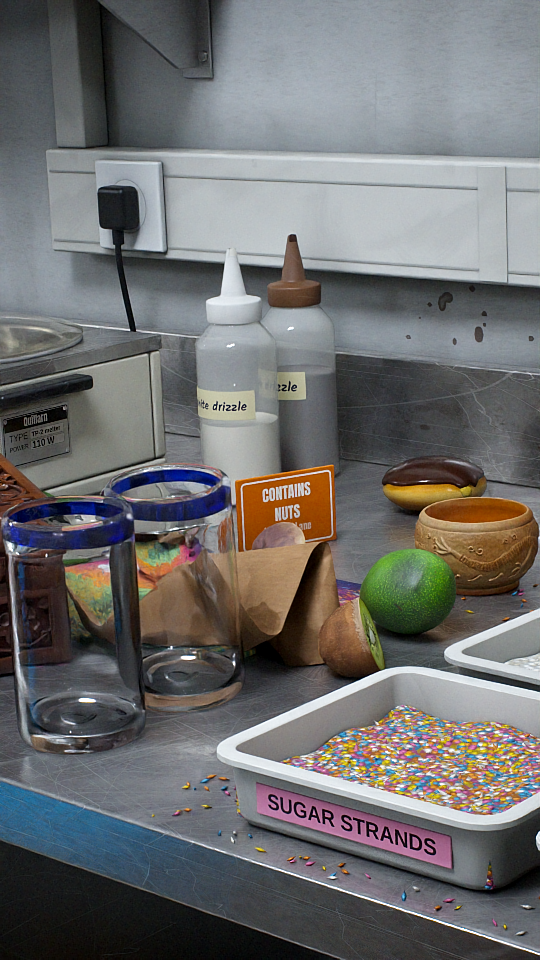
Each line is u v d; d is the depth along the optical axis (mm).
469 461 1833
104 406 1781
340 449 1929
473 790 1089
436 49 1789
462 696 1191
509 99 1751
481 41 1758
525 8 1722
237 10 1928
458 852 1013
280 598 1340
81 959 1553
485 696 1181
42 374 1724
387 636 1414
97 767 1202
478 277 1751
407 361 1856
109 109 2062
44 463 1738
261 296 1979
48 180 2073
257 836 1096
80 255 2131
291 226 1876
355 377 1899
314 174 1846
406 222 1790
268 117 1929
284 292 1816
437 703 1203
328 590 1360
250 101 1939
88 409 1767
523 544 1482
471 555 1473
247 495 1613
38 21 2103
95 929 1560
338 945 1040
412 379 1856
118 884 1573
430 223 1773
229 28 1938
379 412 1889
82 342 1799
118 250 1990
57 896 1526
